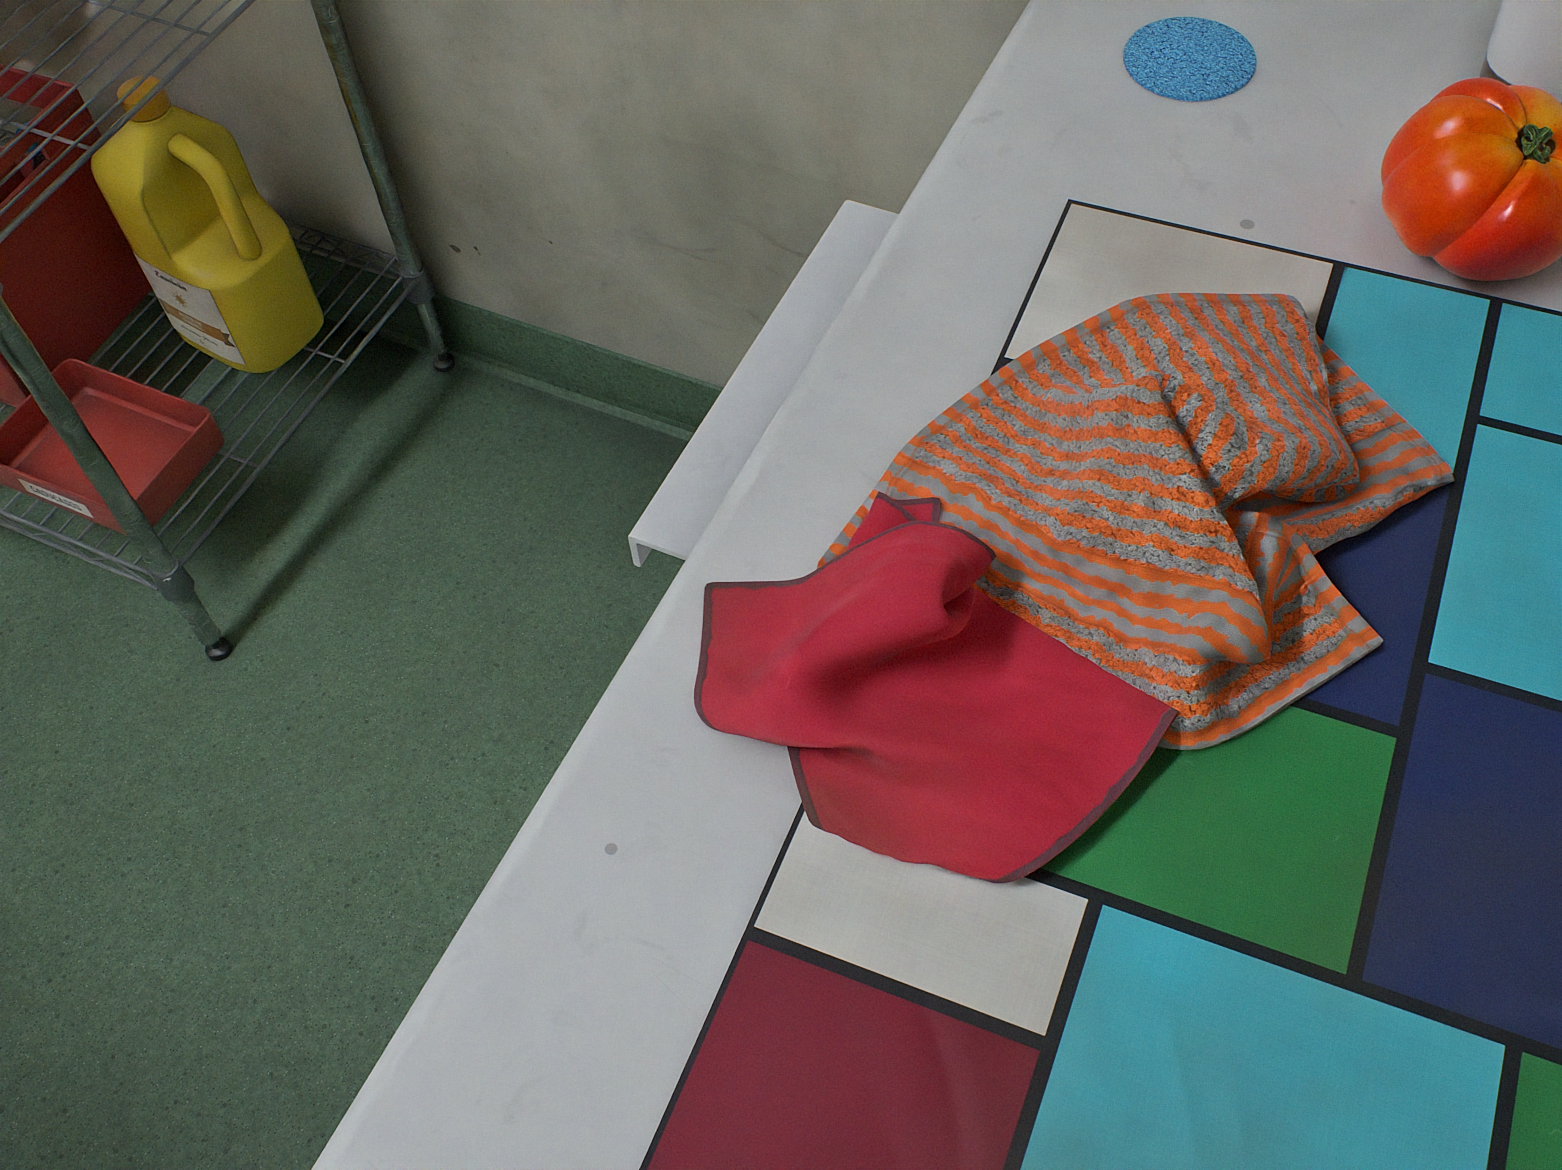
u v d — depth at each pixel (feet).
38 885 4.952
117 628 5.513
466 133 5.086
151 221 4.926
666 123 4.629
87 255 5.389
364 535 5.693
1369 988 1.712
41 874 4.974
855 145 4.358
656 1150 1.654
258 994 4.702
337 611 5.503
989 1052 1.695
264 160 5.735
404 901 4.851
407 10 4.746
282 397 6.111
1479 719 1.895
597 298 5.483
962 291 2.375
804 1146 1.648
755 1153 1.647
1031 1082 1.674
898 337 2.327
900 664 1.941
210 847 4.996
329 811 5.047
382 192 5.372
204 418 5.225
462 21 4.676
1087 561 1.958
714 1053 1.711
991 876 1.784
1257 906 1.773
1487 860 1.790
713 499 2.248
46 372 4.206
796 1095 1.680
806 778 1.895
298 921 4.832
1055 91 2.634
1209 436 1.927
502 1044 1.740
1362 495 2.042
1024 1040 1.700
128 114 4.155
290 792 5.095
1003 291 2.370
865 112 4.246
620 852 1.867
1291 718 1.910
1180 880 1.797
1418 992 1.707
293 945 4.787
